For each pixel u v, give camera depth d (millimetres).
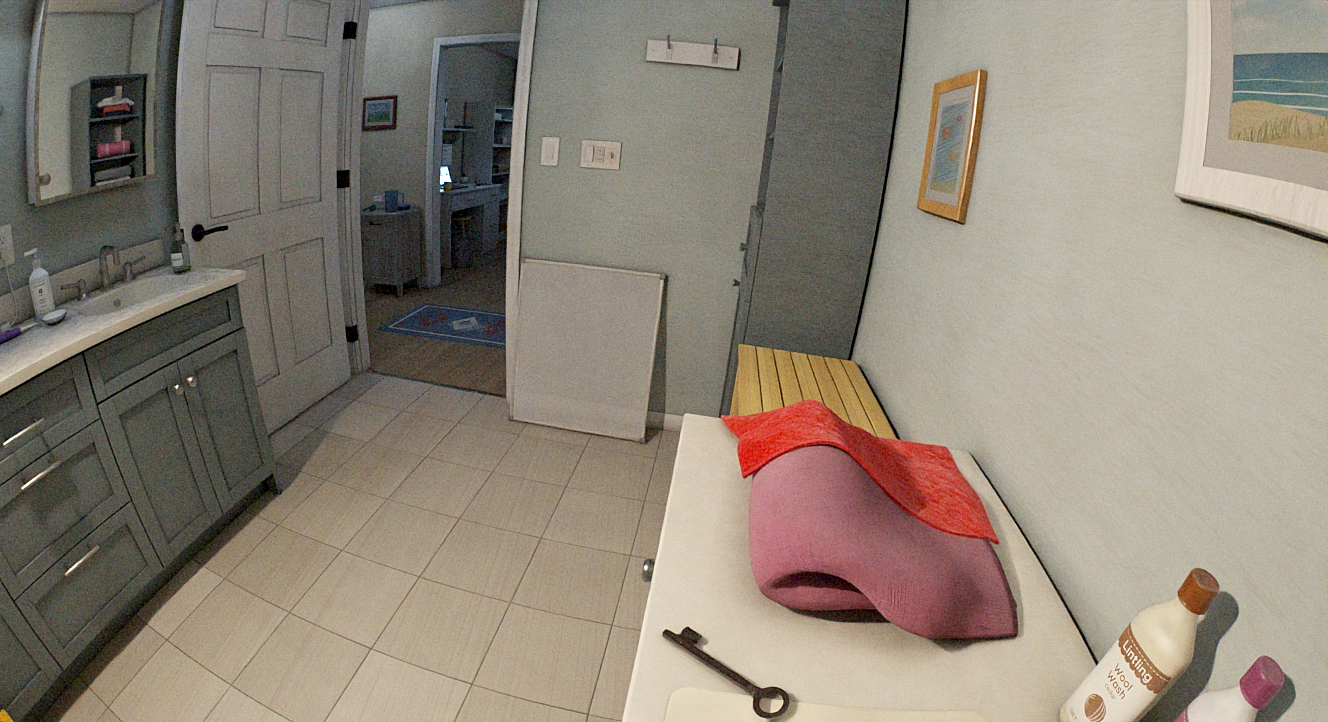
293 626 1146
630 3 1790
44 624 556
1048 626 432
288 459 1838
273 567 1318
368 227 3724
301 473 1777
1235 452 268
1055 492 552
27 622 508
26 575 534
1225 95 252
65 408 716
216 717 800
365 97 3664
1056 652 396
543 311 2338
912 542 487
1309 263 186
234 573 1242
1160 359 389
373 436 2105
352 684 1040
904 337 1225
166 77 1138
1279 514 201
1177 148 347
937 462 746
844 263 1574
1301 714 106
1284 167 196
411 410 2356
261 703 894
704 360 2324
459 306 3843
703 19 1784
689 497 633
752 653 421
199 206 1376
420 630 1258
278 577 1288
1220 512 273
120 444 899
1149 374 405
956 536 555
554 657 1259
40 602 564
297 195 1901
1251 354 259
